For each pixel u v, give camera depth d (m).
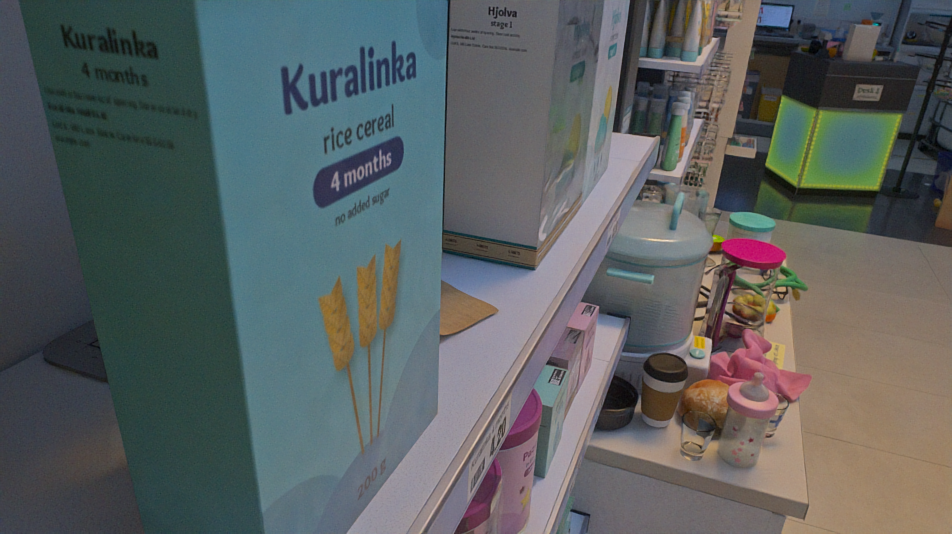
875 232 4.497
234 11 0.150
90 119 0.163
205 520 0.214
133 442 0.212
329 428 0.231
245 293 0.174
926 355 3.046
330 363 0.222
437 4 0.242
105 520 0.261
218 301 0.172
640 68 2.290
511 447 0.561
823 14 7.495
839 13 7.439
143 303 0.183
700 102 2.571
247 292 0.175
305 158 0.186
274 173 0.175
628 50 1.498
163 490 0.216
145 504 0.224
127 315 0.188
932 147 6.436
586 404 0.815
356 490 0.262
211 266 0.168
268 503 0.205
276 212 0.179
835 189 5.170
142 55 0.150
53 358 0.354
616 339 0.960
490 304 0.433
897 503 2.172
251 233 0.171
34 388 0.334
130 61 0.152
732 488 0.922
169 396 0.195
